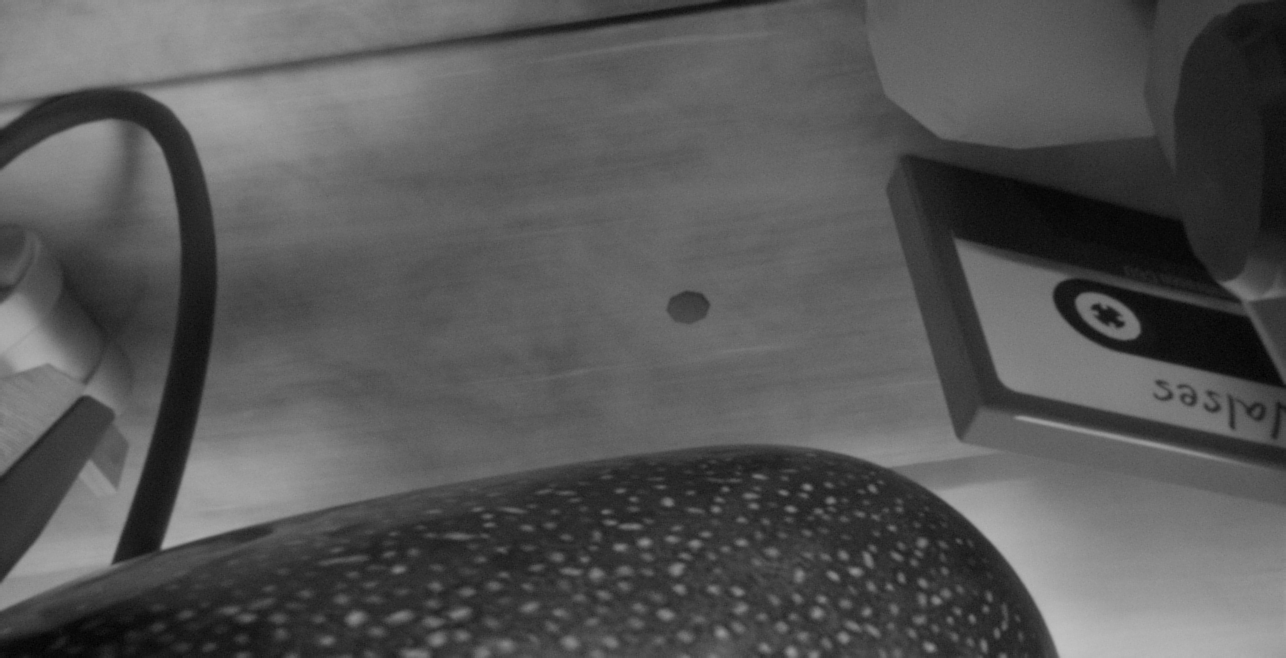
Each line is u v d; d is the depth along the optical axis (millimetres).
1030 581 313
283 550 86
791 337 296
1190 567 311
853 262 284
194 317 202
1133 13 201
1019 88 207
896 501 105
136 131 258
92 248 274
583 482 98
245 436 306
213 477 313
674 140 265
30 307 254
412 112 259
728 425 310
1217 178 137
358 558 85
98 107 241
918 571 99
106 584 84
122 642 77
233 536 91
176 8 244
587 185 270
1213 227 140
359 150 263
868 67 257
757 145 266
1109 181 275
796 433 313
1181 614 303
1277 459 233
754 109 262
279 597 80
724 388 304
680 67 255
